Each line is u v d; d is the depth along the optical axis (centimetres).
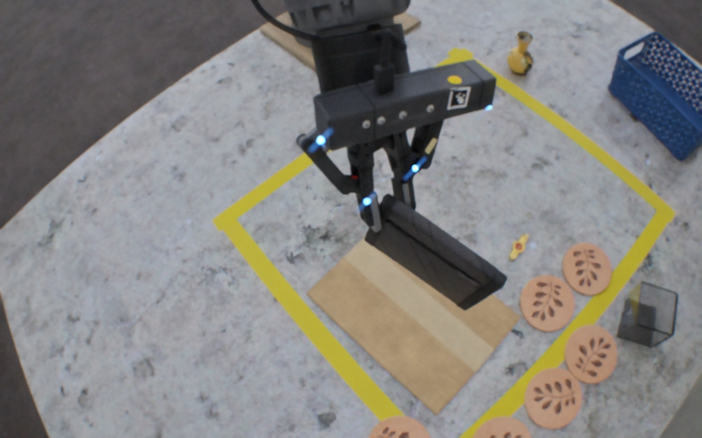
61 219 93.2
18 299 84.3
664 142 82.0
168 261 84.0
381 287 76.0
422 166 39.5
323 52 32.5
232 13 260.1
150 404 70.8
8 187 219.8
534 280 72.7
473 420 63.9
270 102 100.1
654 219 74.8
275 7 256.3
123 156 99.2
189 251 84.4
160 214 89.5
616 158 82.4
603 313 68.4
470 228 79.4
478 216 80.3
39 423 150.7
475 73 29.4
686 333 63.5
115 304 80.9
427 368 68.5
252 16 254.9
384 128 28.5
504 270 74.9
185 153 96.4
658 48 86.8
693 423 69.9
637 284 69.6
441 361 68.7
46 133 235.7
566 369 65.2
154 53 252.8
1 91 275.7
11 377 162.0
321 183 87.8
